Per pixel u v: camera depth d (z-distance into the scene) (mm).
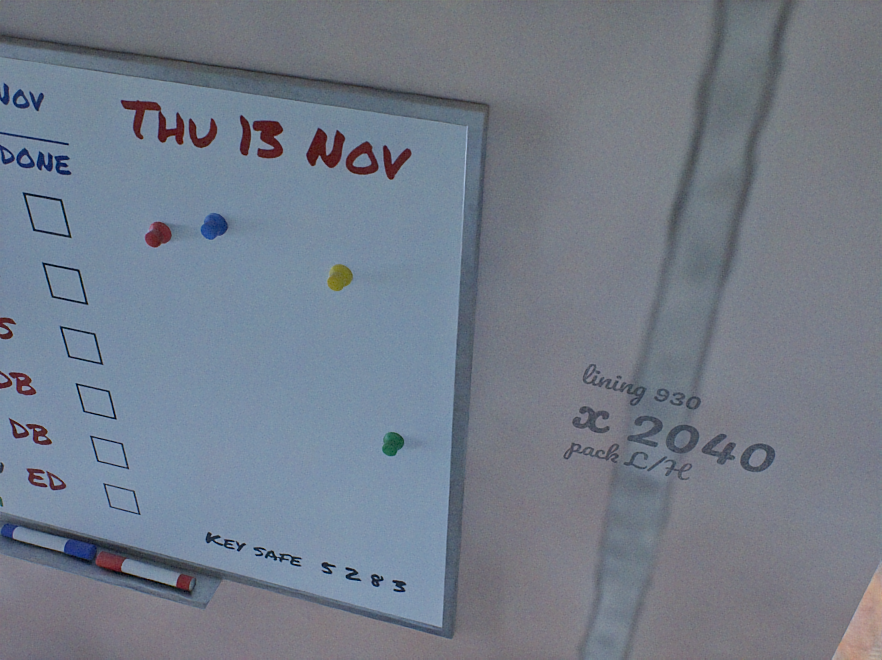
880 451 785
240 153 774
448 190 739
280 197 789
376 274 808
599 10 637
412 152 728
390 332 843
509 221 754
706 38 628
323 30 702
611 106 674
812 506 840
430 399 877
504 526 972
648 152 687
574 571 982
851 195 663
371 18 686
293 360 898
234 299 872
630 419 840
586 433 865
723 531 889
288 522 1050
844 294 710
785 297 725
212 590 1135
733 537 890
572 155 705
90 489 1121
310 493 1009
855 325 722
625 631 1017
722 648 988
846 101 626
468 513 975
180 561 1152
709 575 929
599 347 803
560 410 857
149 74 749
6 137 834
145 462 1059
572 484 908
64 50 761
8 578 1332
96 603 1303
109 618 1318
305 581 1108
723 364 778
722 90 645
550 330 807
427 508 970
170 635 1298
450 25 672
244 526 1078
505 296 799
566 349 814
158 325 922
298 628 1196
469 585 1046
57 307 948
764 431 806
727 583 929
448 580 1024
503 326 819
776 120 647
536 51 666
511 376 850
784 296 725
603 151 696
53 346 985
